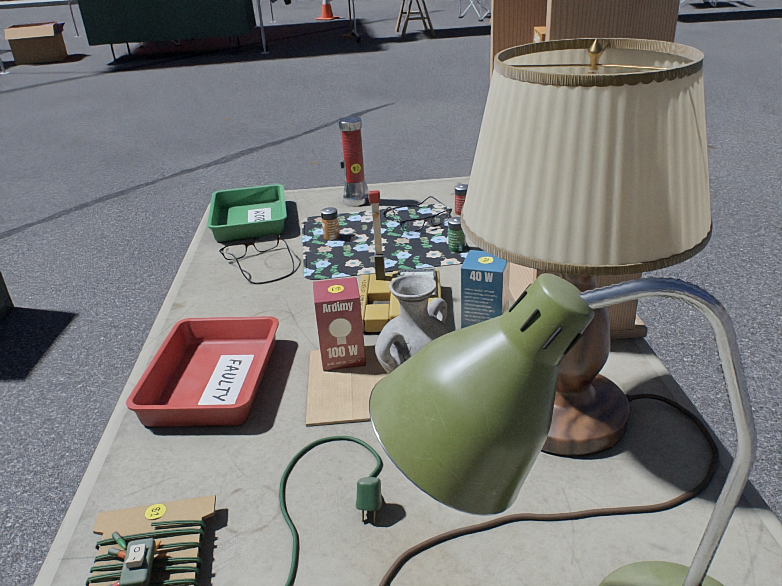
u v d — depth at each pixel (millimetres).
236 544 697
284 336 1047
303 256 1294
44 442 1999
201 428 864
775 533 671
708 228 652
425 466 426
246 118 5311
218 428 862
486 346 426
